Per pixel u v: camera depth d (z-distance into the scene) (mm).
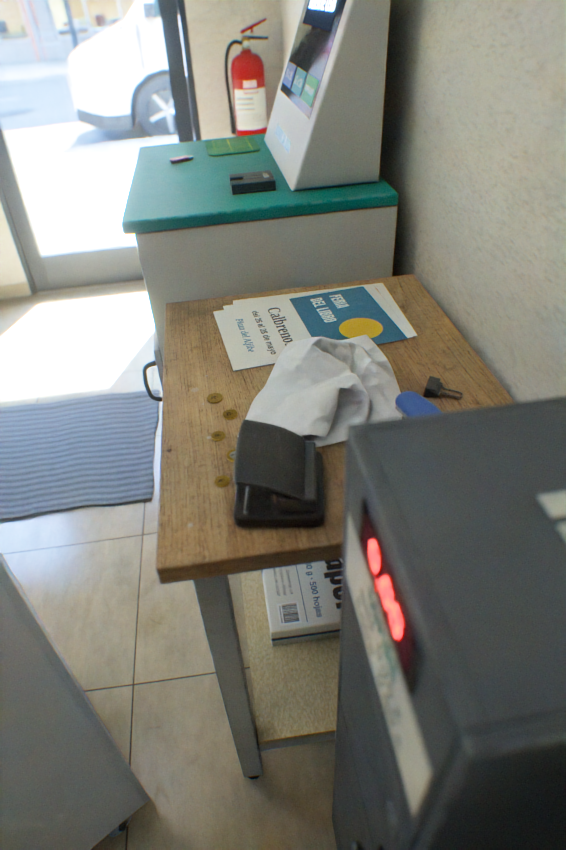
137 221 1053
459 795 273
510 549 325
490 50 745
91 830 935
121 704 1249
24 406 2150
